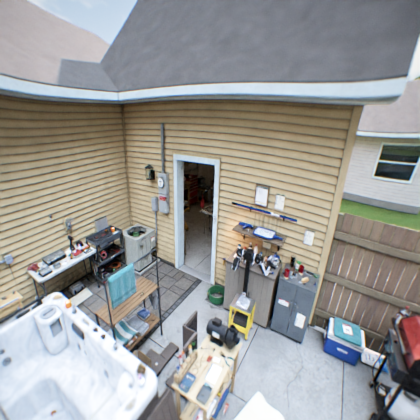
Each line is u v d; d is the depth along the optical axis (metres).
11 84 2.746
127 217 5.773
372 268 3.174
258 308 3.925
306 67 2.586
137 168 5.176
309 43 2.698
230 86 2.958
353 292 3.443
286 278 3.486
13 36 3.713
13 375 2.530
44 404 2.584
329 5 2.778
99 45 6.409
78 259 4.103
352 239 3.181
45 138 3.614
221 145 3.863
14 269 3.638
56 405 2.618
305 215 3.467
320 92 2.419
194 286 4.942
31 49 3.718
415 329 2.375
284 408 2.858
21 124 3.280
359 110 2.630
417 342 2.249
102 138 4.582
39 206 3.787
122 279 2.717
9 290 3.640
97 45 6.291
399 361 2.321
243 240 4.249
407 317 2.559
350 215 3.129
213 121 3.794
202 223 7.738
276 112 3.192
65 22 6.446
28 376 2.532
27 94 2.973
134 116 4.702
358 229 3.124
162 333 3.822
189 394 2.174
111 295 2.661
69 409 2.465
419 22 2.205
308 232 3.517
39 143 3.545
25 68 3.116
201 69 3.361
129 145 5.062
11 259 3.509
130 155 5.150
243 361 3.458
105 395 2.433
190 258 5.870
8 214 3.399
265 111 3.273
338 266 3.459
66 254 4.237
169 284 4.967
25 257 3.756
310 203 3.358
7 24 3.946
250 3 3.492
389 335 2.653
